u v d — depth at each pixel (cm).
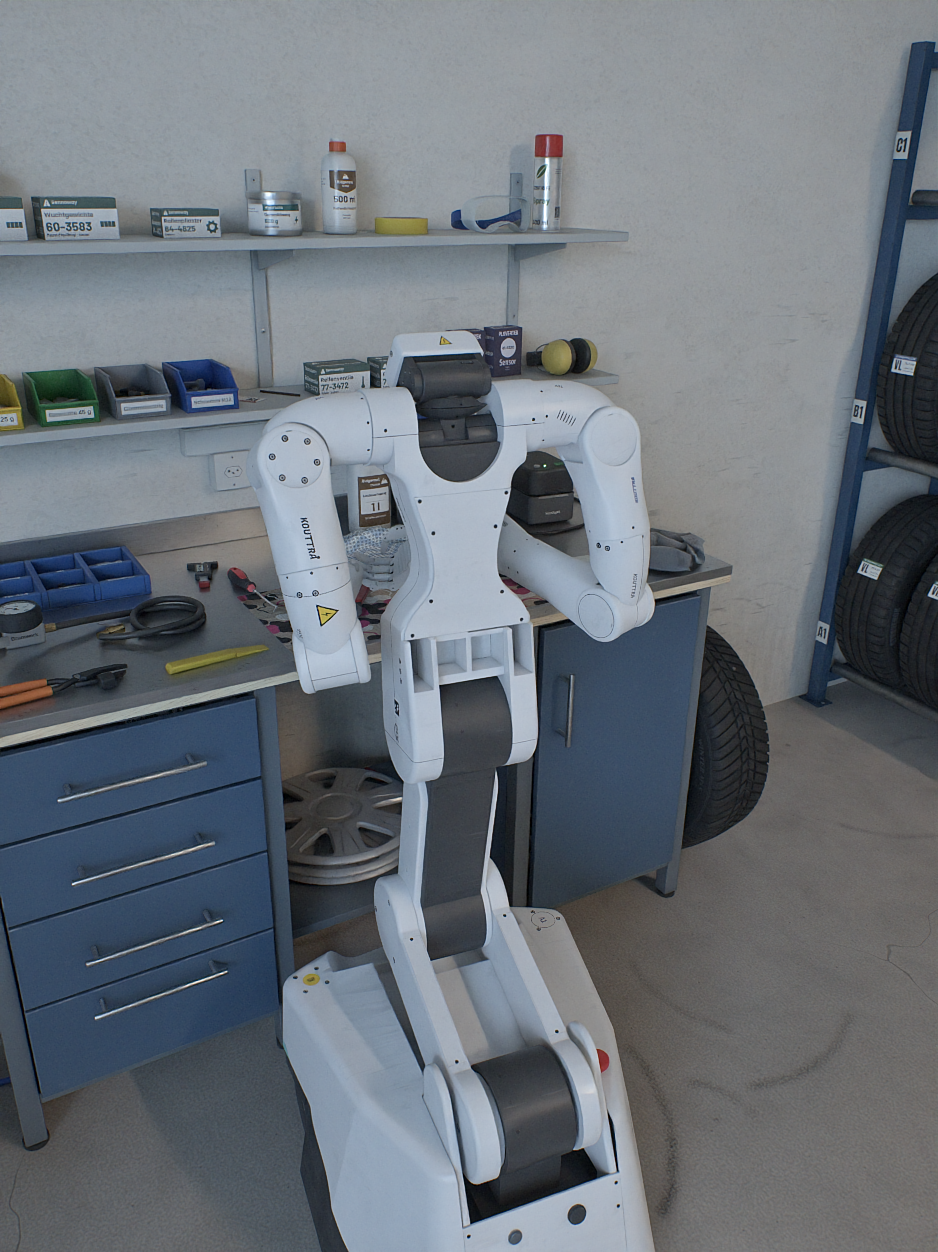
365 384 224.2
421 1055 176.5
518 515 253.2
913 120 287.6
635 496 150.0
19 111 189.1
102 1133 196.7
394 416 136.2
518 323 256.8
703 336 287.6
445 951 174.8
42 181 194.8
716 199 273.5
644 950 245.0
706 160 267.5
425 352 141.1
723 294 285.9
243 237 198.6
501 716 151.6
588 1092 151.8
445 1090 149.6
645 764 238.3
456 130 231.5
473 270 245.6
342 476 247.6
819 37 271.6
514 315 253.6
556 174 234.5
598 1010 176.0
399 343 140.6
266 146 212.6
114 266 206.3
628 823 242.6
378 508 239.8
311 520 131.1
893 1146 196.2
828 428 325.9
